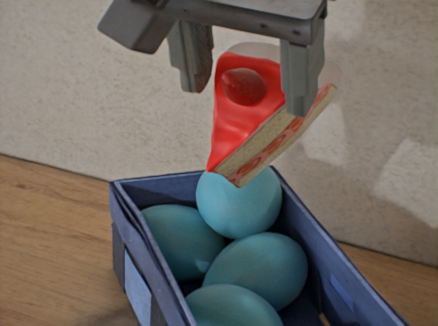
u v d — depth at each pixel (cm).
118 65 97.9
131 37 52.7
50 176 102.6
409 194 87.2
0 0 102.5
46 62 102.3
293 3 57.7
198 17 61.3
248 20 60.1
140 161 100.7
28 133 106.9
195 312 69.3
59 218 94.2
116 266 83.9
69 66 101.0
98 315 79.2
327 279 75.6
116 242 82.7
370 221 90.0
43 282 83.7
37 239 90.4
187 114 95.9
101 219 94.1
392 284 83.9
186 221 80.1
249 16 59.8
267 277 75.3
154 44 54.0
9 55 104.4
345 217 91.1
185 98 95.4
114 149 101.8
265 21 59.7
